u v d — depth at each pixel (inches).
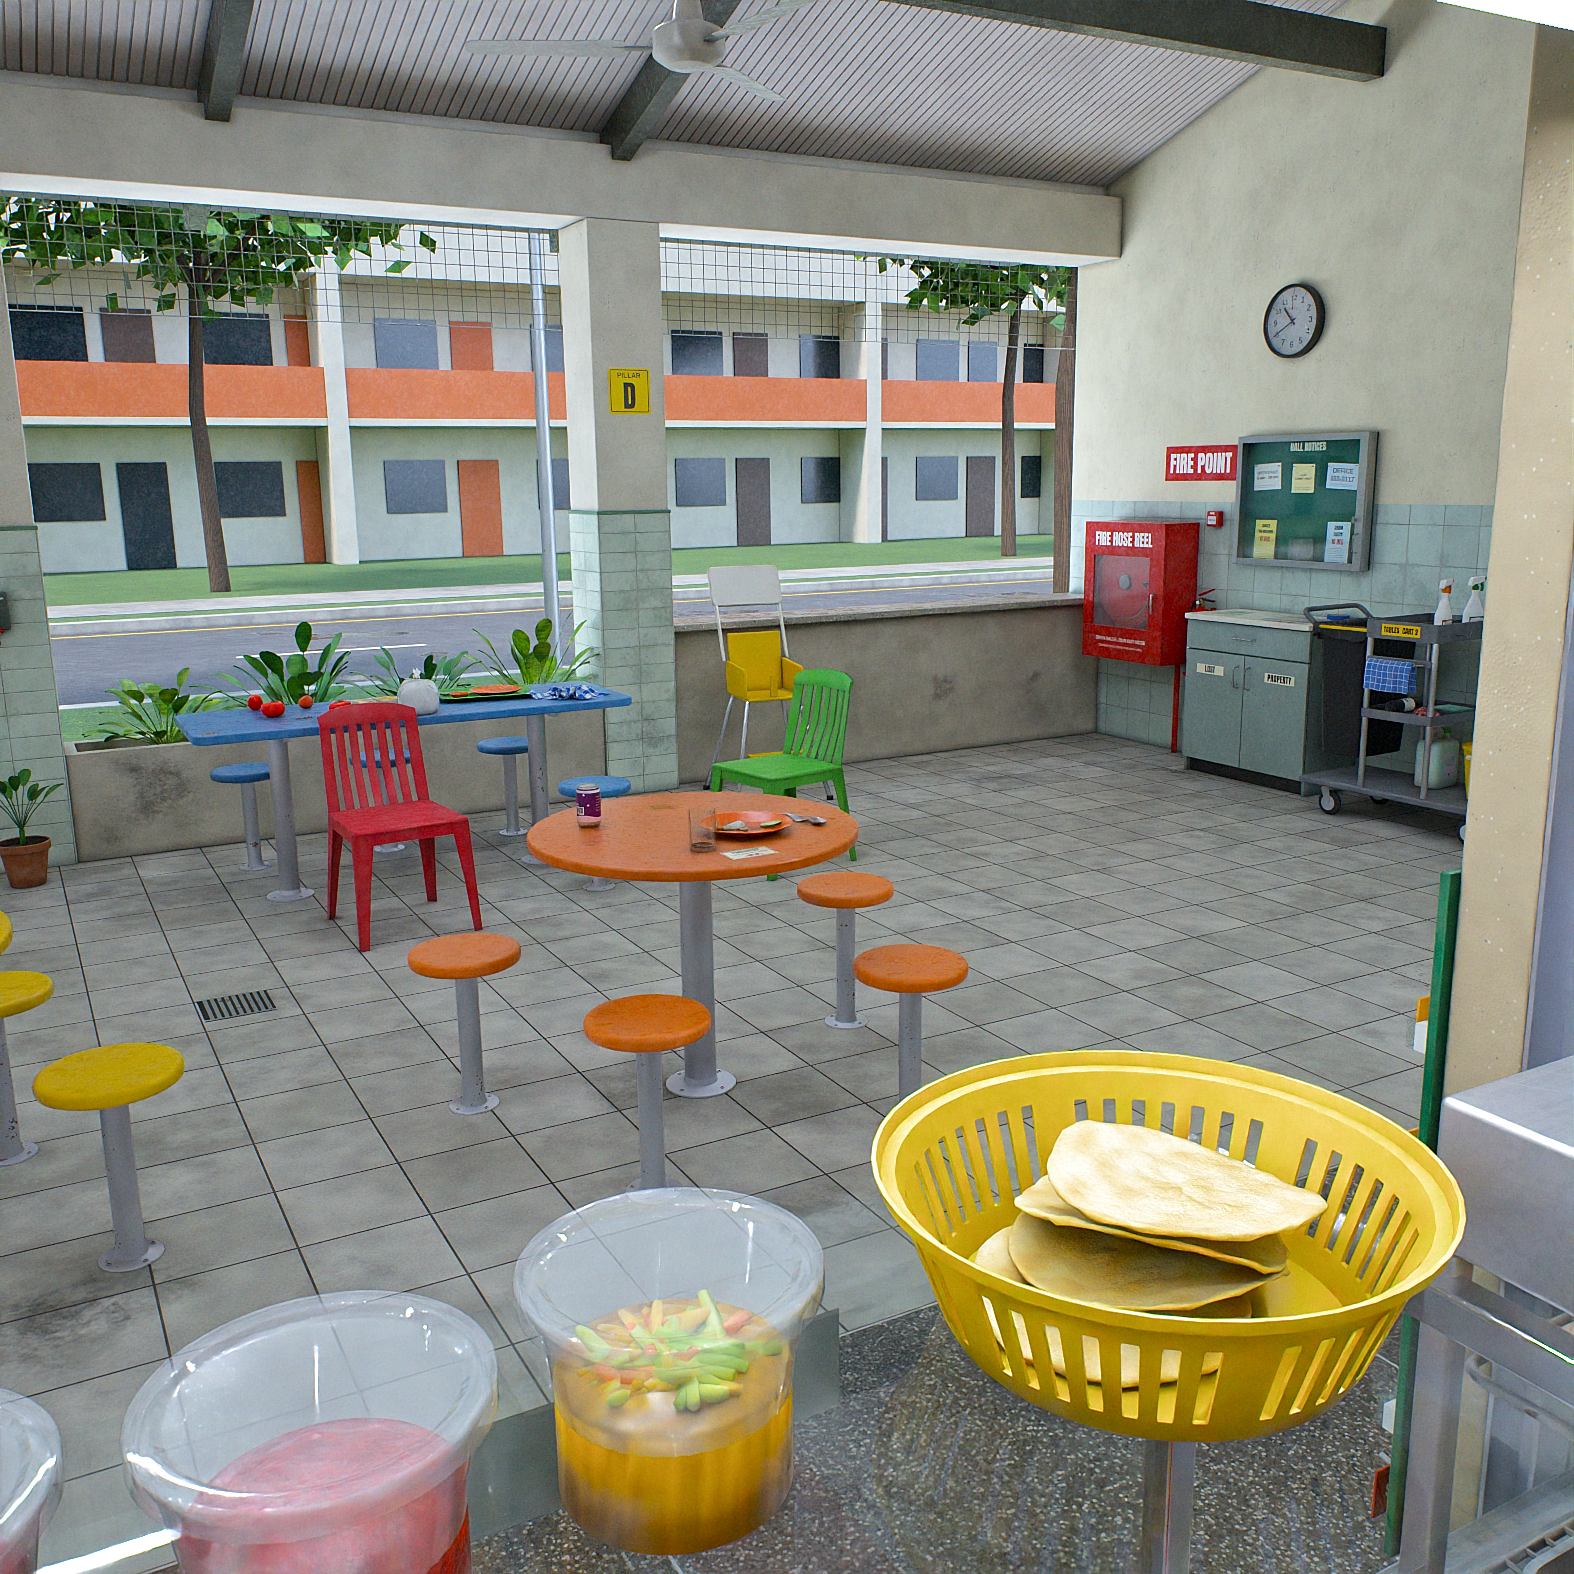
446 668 295.36
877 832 273.08
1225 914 219.84
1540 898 48.56
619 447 293.91
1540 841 48.51
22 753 250.83
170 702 266.49
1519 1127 25.02
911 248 326.94
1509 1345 24.93
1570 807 48.26
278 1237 129.65
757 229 300.06
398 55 250.82
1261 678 302.53
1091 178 342.03
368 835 206.42
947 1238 26.07
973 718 354.06
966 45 277.13
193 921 223.51
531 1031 177.14
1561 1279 24.52
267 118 252.02
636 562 299.82
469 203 271.08
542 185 277.04
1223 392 323.30
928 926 216.02
